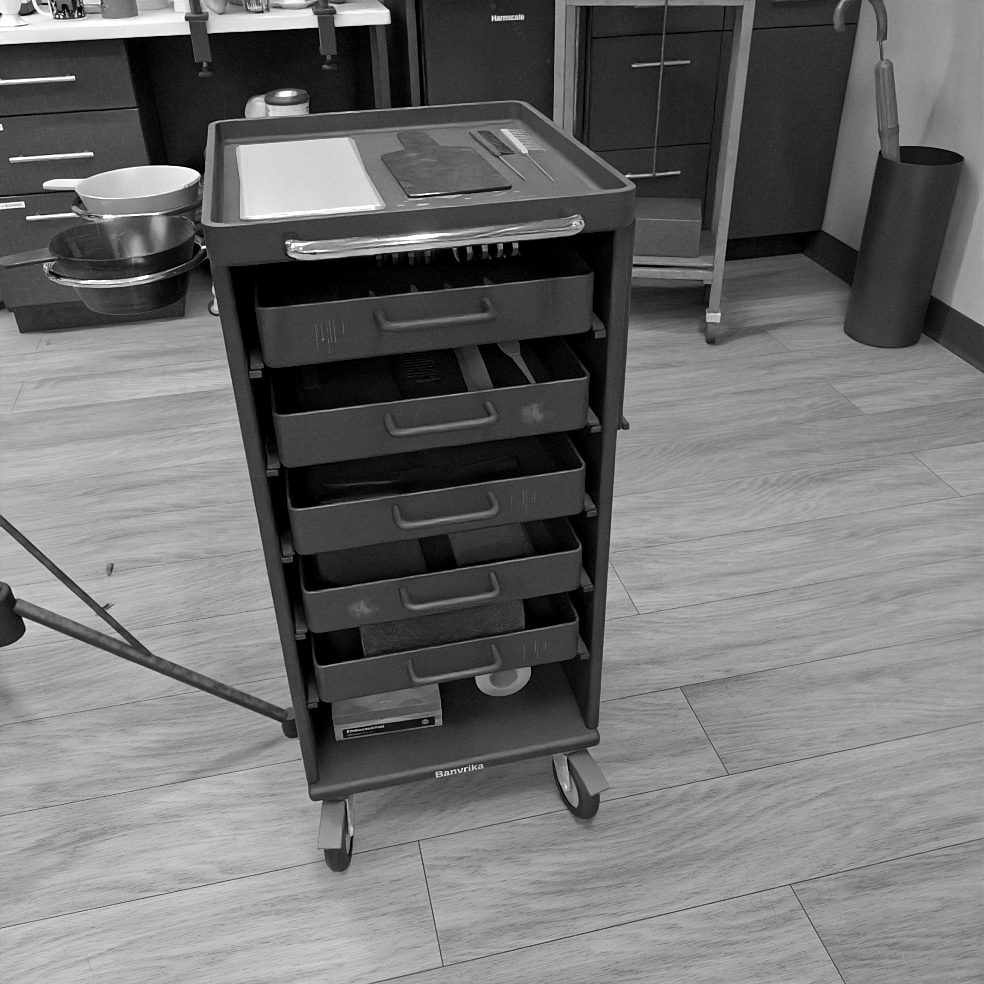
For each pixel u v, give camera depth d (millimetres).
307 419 902
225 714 1469
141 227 919
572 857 1246
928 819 1285
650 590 1702
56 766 1388
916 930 1151
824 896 1192
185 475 2057
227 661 1568
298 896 1205
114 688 1520
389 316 866
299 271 1062
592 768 1235
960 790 1324
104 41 2330
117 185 1062
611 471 1019
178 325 2744
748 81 2728
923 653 1554
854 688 1491
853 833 1268
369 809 1315
